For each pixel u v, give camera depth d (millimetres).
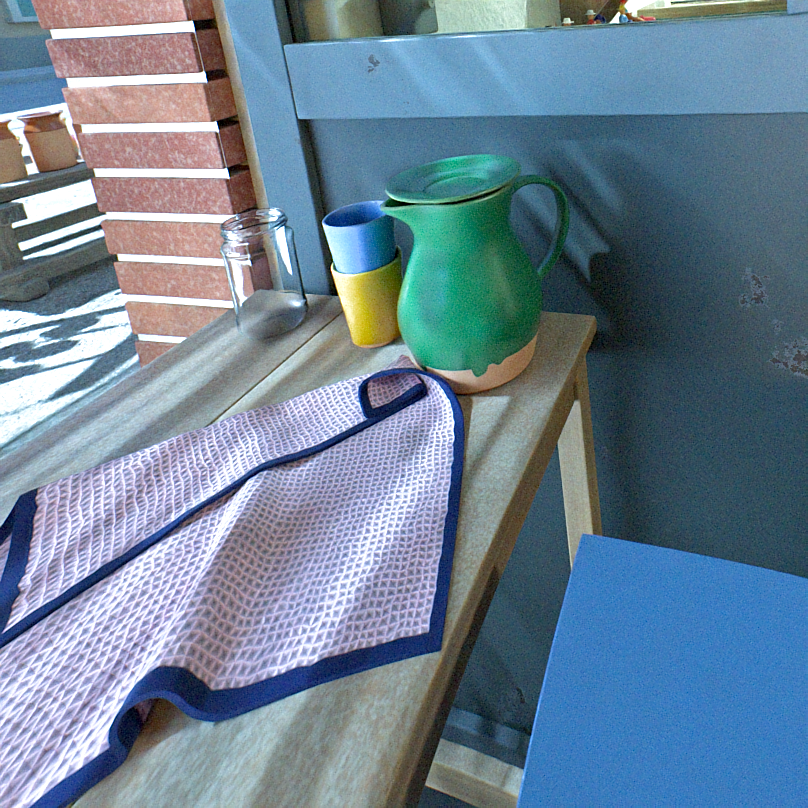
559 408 564
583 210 685
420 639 375
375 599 399
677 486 734
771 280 638
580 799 322
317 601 403
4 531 504
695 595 390
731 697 347
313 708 360
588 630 377
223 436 540
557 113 651
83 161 2906
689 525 742
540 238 710
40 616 439
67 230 3426
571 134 667
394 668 367
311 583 414
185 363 674
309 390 606
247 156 871
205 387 629
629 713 343
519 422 535
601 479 765
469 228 545
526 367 607
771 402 671
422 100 697
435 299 549
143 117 851
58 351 2247
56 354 2230
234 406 596
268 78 755
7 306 2641
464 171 617
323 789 336
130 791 359
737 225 635
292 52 735
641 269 680
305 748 349
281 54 740
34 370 2158
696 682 352
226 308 901
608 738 336
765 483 697
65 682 404
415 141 730
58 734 385
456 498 463
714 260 652
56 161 2779
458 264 551
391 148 743
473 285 549
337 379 618
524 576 841
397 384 582
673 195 648
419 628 380
